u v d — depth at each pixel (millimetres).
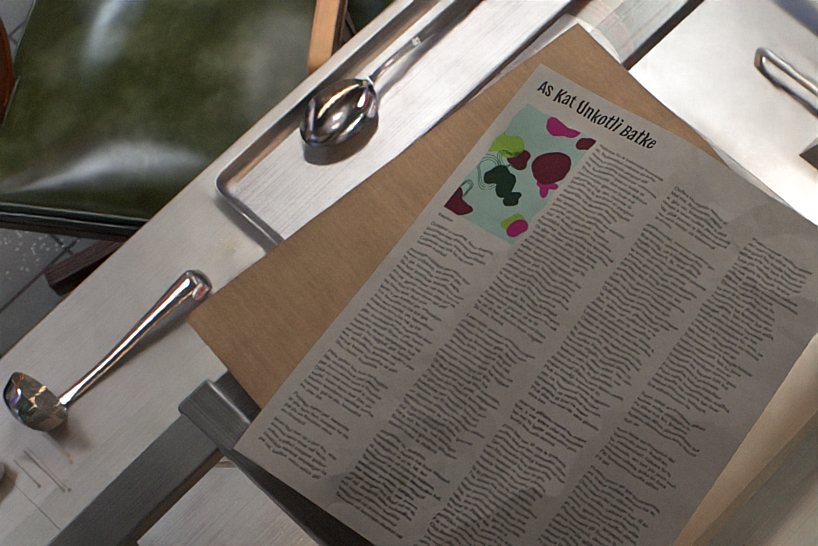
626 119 741
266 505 1103
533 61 755
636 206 726
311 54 1464
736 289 720
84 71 1669
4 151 1670
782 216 730
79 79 1667
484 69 1216
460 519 688
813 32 1218
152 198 1653
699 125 1199
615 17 777
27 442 1130
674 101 1205
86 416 1135
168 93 1655
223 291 719
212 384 720
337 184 1186
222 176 1175
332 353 706
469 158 739
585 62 754
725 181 732
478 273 717
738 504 1117
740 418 703
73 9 1704
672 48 1213
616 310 715
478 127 744
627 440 699
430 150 740
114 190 1653
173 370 1146
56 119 1660
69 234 1754
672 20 779
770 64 1209
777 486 1121
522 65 754
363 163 1192
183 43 1671
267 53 1672
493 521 688
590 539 687
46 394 1133
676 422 701
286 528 1099
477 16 1230
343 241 727
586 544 687
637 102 747
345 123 1198
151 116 1650
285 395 699
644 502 692
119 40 1676
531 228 723
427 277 718
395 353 704
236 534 1097
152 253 1173
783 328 714
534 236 722
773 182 1185
